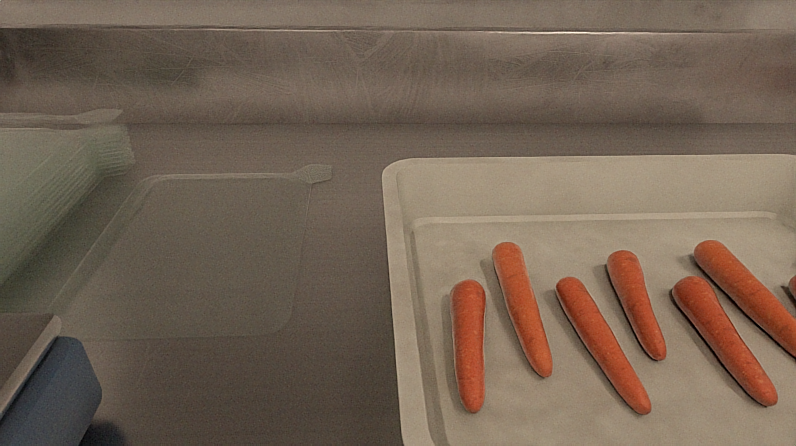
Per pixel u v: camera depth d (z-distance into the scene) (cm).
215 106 55.7
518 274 32.2
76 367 23.2
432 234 39.1
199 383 27.8
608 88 56.4
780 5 57.1
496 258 34.2
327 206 42.9
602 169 39.7
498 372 28.2
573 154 51.9
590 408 26.4
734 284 32.7
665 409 26.4
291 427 25.6
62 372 22.2
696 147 53.8
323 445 24.9
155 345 30.0
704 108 58.2
